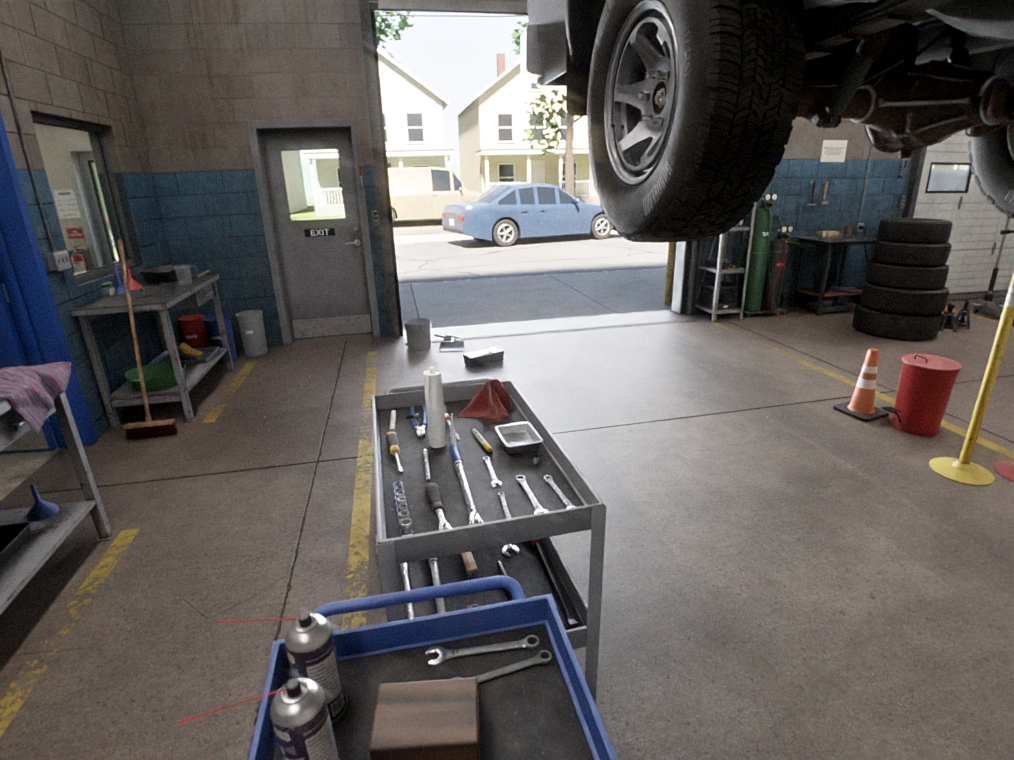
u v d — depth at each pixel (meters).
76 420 3.414
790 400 3.911
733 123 1.159
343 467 3.151
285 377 4.653
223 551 2.437
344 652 0.871
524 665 0.842
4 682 1.761
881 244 5.220
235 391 4.363
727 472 2.989
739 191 1.290
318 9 4.642
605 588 2.168
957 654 1.787
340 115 4.969
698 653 1.851
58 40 3.439
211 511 2.743
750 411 3.748
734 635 1.919
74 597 2.156
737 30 1.087
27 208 3.018
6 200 2.925
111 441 3.536
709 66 1.116
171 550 2.446
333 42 4.754
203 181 4.908
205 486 2.977
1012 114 1.325
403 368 4.799
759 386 4.185
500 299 7.440
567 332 5.783
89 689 1.744
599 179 1.727
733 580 2.186
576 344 5.356
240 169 4.946
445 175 21.045
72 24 3.625
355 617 2.050
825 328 5.704
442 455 1.473
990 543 2.327
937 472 2.898
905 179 6.478
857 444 3.246
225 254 5.162
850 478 2.886
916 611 1.981
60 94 3.435
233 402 4.140
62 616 2.056
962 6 0.977
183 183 4.877
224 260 5.178
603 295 7.531
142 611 2.085
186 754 1.538
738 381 4.297
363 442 3.450
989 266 7.161
